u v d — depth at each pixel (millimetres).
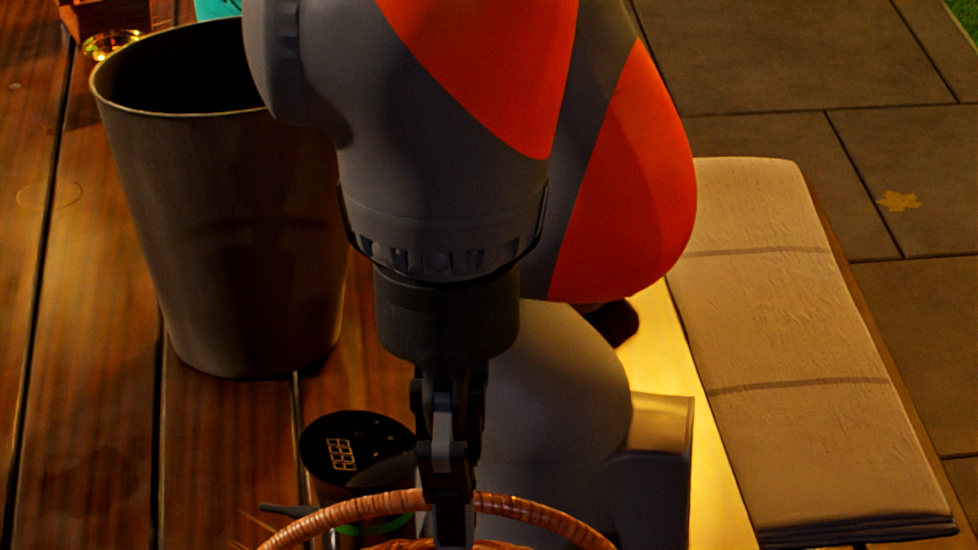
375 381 1925
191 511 1732
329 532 1307
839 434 2433
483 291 1009
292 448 1823
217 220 1788
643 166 1459
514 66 933
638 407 1671
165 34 1854
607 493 1631
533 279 1495
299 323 1894
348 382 1919
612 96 1426
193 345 1884
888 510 2315
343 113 935
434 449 1013
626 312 2071
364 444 1304
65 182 2182
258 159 1768
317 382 1913
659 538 1665
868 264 3686
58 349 1914
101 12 2459
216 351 1879
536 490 1593
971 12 4688
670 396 1696
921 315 3557
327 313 1923
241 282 1834
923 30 4575
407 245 974
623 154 1445
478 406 1053
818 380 2525
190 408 1857
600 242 1475
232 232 1800
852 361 2571
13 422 1809
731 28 4485
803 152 4023
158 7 2580
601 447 1611
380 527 1300
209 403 1867
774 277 2720
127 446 1799
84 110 2326
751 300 2666
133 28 2496
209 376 1903
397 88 918
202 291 1835
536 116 962
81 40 2461
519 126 956
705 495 1830
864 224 3806
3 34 2477
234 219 1792
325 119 946
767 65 4343
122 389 1871
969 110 4253
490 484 1589
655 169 1469
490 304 1016
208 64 1898
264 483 1776
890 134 4125
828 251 2802
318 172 1820
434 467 1021
